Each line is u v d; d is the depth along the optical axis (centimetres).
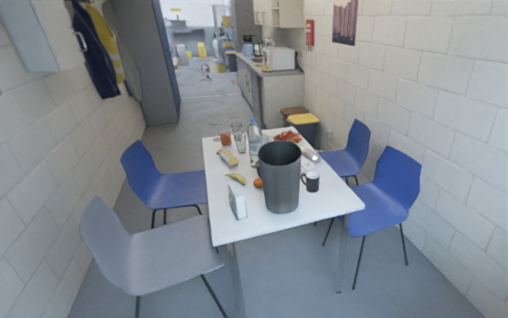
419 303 170.6
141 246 147.9
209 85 696.3
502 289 149.4
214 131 419.5
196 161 332.3
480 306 164.8
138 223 231.6
